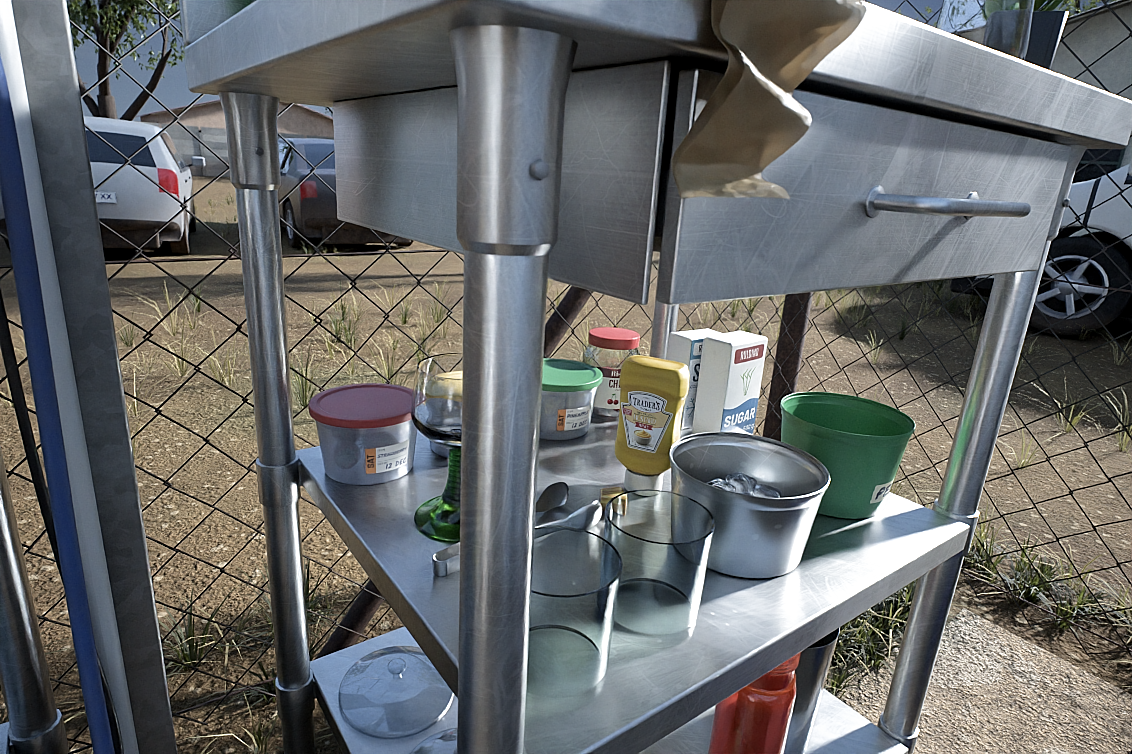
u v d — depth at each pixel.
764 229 0.338
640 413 0.689
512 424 0.301
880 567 0.606
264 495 0.727
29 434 0.444
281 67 0.403
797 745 0.748
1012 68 0.433
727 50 0.280
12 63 0.394
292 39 0.356
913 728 0.794
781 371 1.570
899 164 0.397
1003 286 0.644
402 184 0.524
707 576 0.576
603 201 0.333
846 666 1.117
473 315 0.288
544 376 0.844
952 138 0.425
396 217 0.542
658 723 0.433
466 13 0.227
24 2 0.410
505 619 0.332
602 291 0.342
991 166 0.469
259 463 0.723
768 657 0.501
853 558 0.618
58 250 0.453
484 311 0.285
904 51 0.356
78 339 0.474
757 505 0.544
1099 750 1.001
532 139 0.262
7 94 0.313
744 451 0.675
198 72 0.577
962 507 0.705
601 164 0.330
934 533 0.673
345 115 0.604
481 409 0.299
